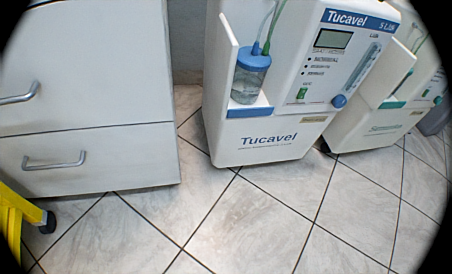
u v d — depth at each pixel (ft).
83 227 1.953
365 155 2.918
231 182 2.445
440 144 3.310
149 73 0.971
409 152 3.072
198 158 2.589
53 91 0.925
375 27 1.124
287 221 2.231
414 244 2.152
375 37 1.186
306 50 1.201
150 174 1.760
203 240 2.031
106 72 0.916
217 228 2.115
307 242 2.113
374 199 2.493
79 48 0.795
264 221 2.208
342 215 2.328
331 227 2.231
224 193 2.351
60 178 1.549
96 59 0.853
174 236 2.023
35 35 0.695
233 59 1.166
